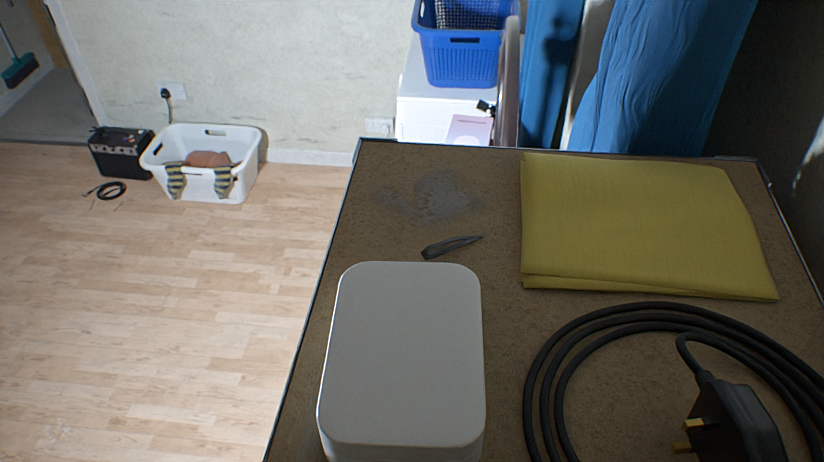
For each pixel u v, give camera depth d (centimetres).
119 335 265.6
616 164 52.0
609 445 34.8
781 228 47.2
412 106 242.9
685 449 32.9
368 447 31.5
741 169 52.6
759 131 62.4
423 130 249.8
